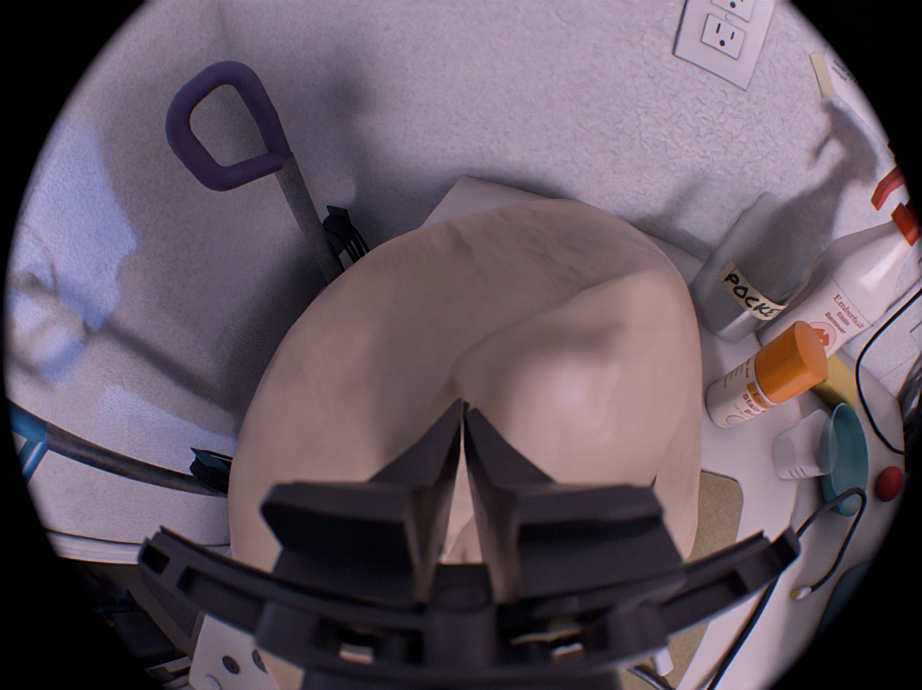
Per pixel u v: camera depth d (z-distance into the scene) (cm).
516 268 21.5
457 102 26.7
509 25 17.9
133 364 29.5
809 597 9.2
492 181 34.0
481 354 12.6
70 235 14.4
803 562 11.7
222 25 19.2
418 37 21.0
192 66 20.0
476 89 24.7
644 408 12.8
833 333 15.1
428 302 21.4
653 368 12.8
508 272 21.5
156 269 30.4
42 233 9.8
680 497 12.5
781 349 13.0
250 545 12.7
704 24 10.3
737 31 8.9
